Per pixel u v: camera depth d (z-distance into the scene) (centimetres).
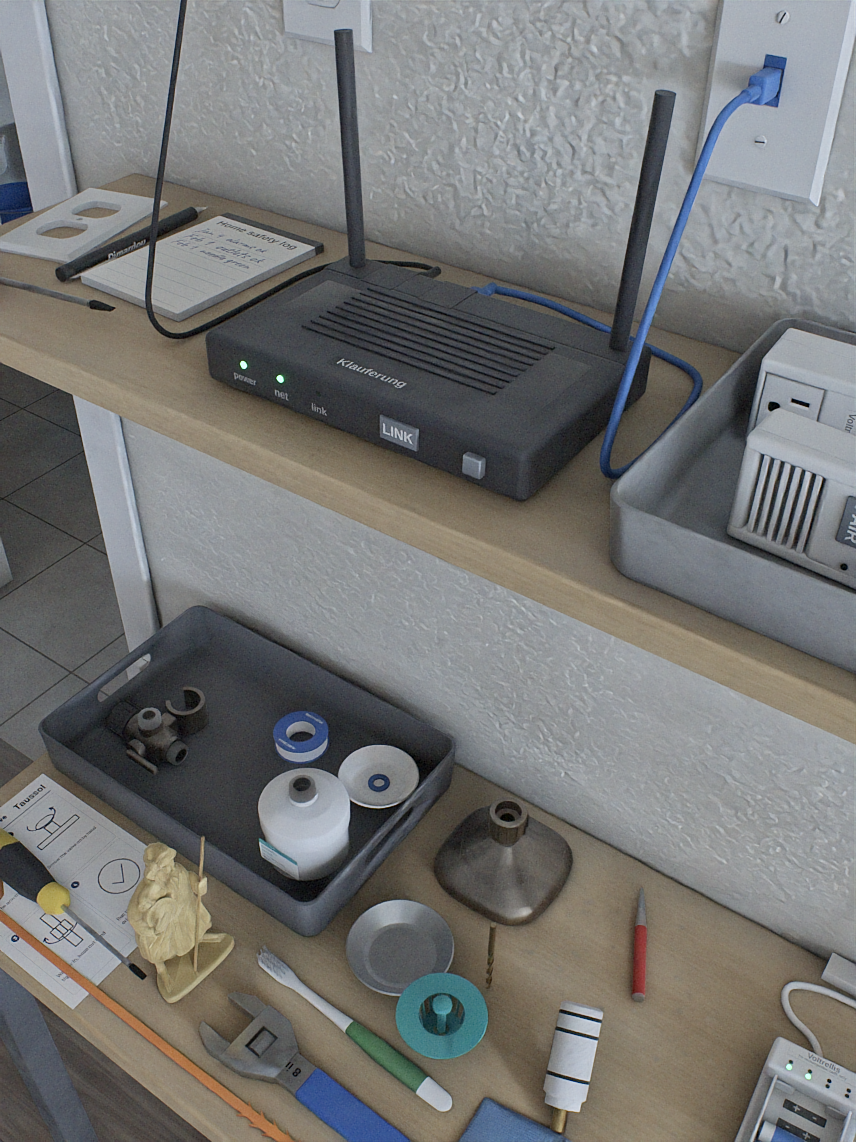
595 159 62.0
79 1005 81.9
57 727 98.8
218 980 83.8
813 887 82.5
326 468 53.1
